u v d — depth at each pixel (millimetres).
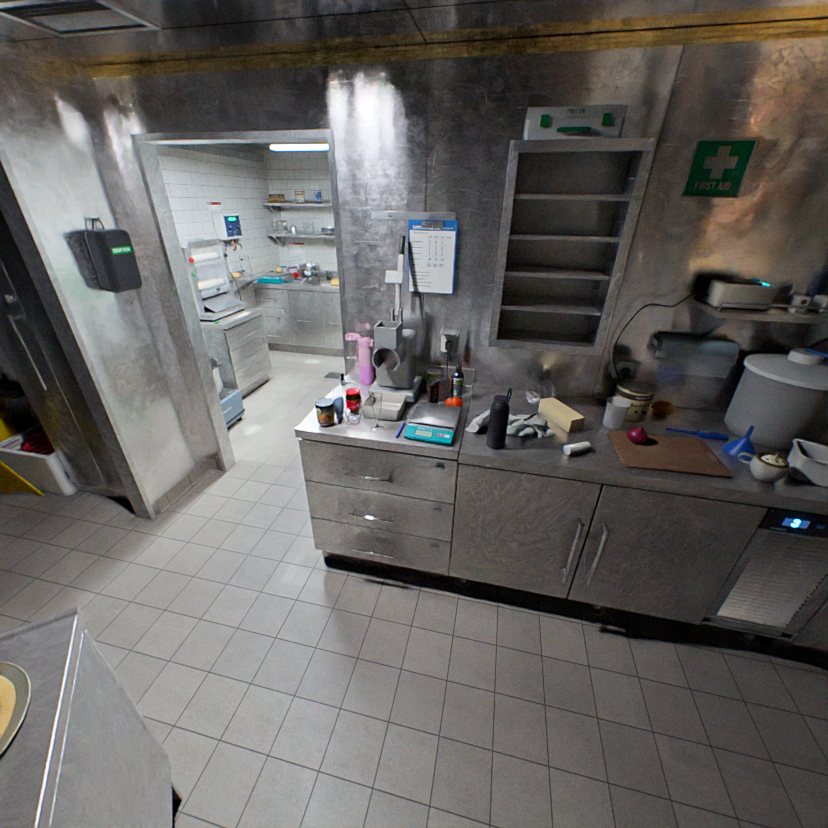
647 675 1670
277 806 1295
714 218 1547
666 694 1606
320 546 2043
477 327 1962
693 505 1443
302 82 1639
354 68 1577
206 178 3830
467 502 1676
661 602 1698
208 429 2718
